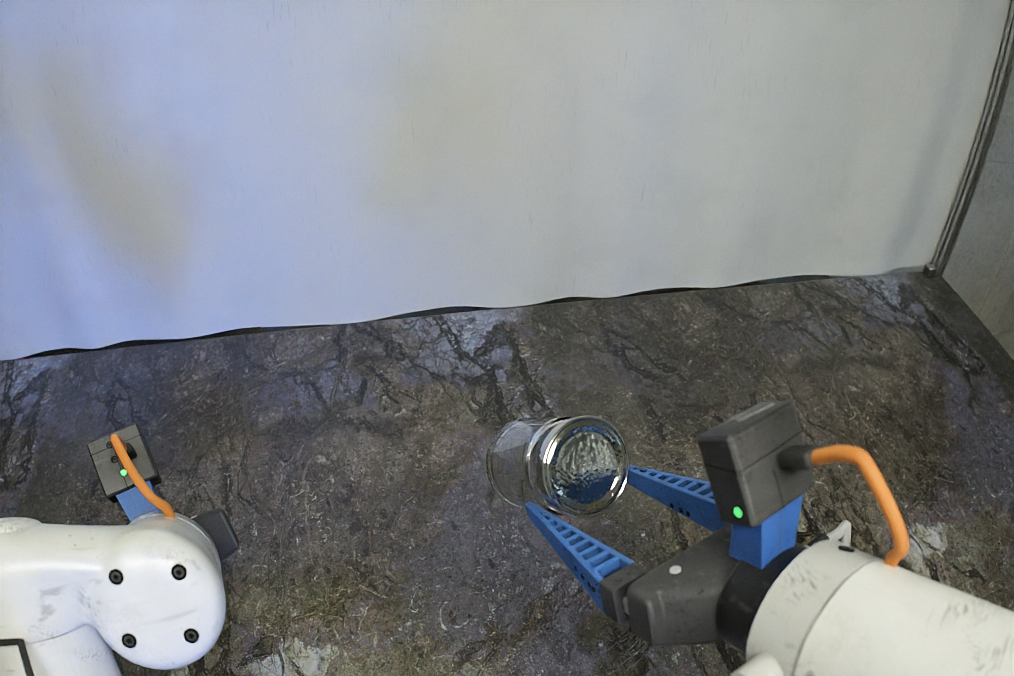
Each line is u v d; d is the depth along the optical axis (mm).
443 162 832
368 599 632
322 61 707
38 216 744
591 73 780
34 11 581
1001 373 880
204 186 787
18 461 726
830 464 762
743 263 1007
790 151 890
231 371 871
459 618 620
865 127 886
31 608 248
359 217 846
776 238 994
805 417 821
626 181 877
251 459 760
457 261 933
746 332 947
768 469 270
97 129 697
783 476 273
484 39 731
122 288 854
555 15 722
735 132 854
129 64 655
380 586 644
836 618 230
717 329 951
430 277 940
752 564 286
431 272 935
